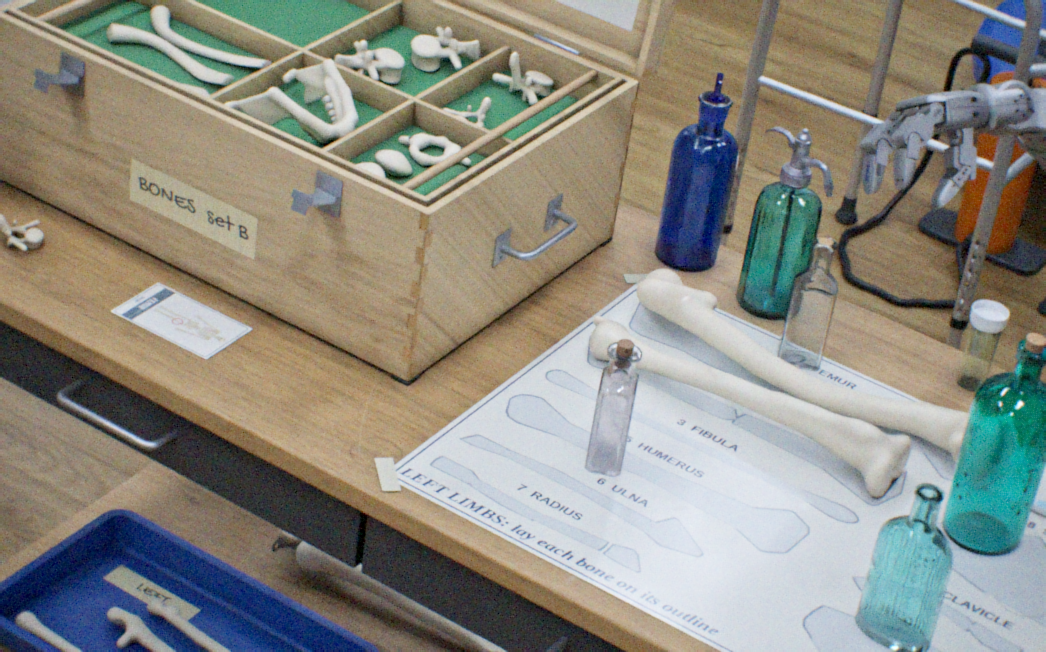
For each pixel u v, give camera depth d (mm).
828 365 2618
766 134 4765
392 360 2483
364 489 2333
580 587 2250
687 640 2206
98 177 2620
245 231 2527
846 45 5149
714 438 2476
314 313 2519
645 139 4683
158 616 3009
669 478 2409
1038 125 2641
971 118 2583
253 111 2532
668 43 5046
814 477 2442
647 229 2812
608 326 2549
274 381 2462
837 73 5031
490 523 2311
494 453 2406
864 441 2419
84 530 3058
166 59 2660
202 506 3209
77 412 2509
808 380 2537
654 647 2201
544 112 2671
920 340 2687
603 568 2276
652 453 2441
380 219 2415
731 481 2418
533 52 2714
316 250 2481
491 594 2334
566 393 2510
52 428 3673
